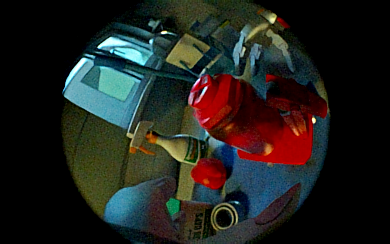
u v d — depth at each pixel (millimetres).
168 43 1056
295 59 203
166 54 823
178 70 858
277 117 182
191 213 224
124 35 834
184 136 367
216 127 153
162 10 1041
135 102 678
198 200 333
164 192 105
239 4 1133
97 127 387
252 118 143
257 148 184
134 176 399
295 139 164
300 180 133
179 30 1344
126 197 52
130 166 408
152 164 466
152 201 53
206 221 234
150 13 1053
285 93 94
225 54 408
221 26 719
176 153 344
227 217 224
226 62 440
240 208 201
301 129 121
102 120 413
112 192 317
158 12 1062
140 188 70
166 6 987
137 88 728
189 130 554
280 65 251
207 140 419
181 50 414
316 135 133
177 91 748
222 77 154
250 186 223
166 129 583
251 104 140
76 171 243
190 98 168
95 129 378
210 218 245
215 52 543
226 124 148
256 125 150
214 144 381
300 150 148
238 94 139
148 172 440
